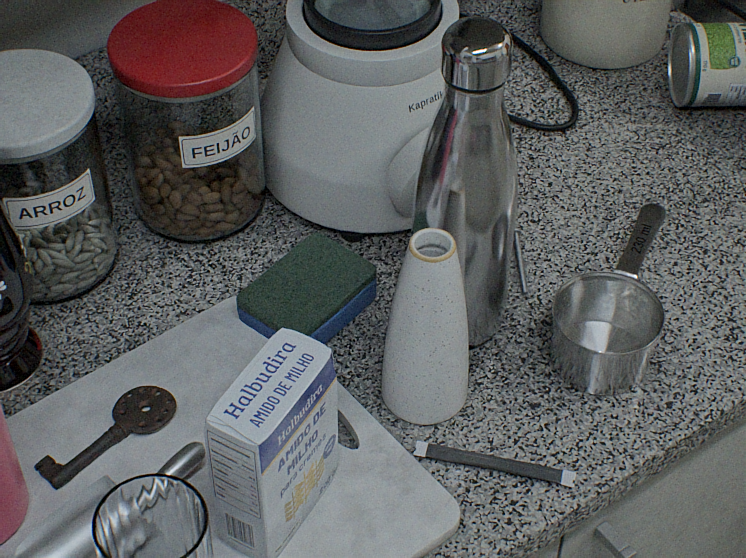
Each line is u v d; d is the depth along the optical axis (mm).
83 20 1098
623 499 989
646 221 1008
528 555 890
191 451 872
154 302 1014
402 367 901
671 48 1195
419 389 908
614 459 916
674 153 1140
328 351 799
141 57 960
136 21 991
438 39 984
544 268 1043
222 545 853
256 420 762
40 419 921
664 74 1217
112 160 1127
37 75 945
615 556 983
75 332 993
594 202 1097
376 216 1040
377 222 1044
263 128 1060
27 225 946
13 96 928
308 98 1004
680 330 999
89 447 893
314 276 990
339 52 972
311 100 1003
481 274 917
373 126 997
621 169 1125
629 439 928
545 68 1217
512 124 1165
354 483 887
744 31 1142
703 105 1165
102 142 1144
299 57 999
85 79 942
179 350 966
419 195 891
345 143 1005
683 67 1163
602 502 912
